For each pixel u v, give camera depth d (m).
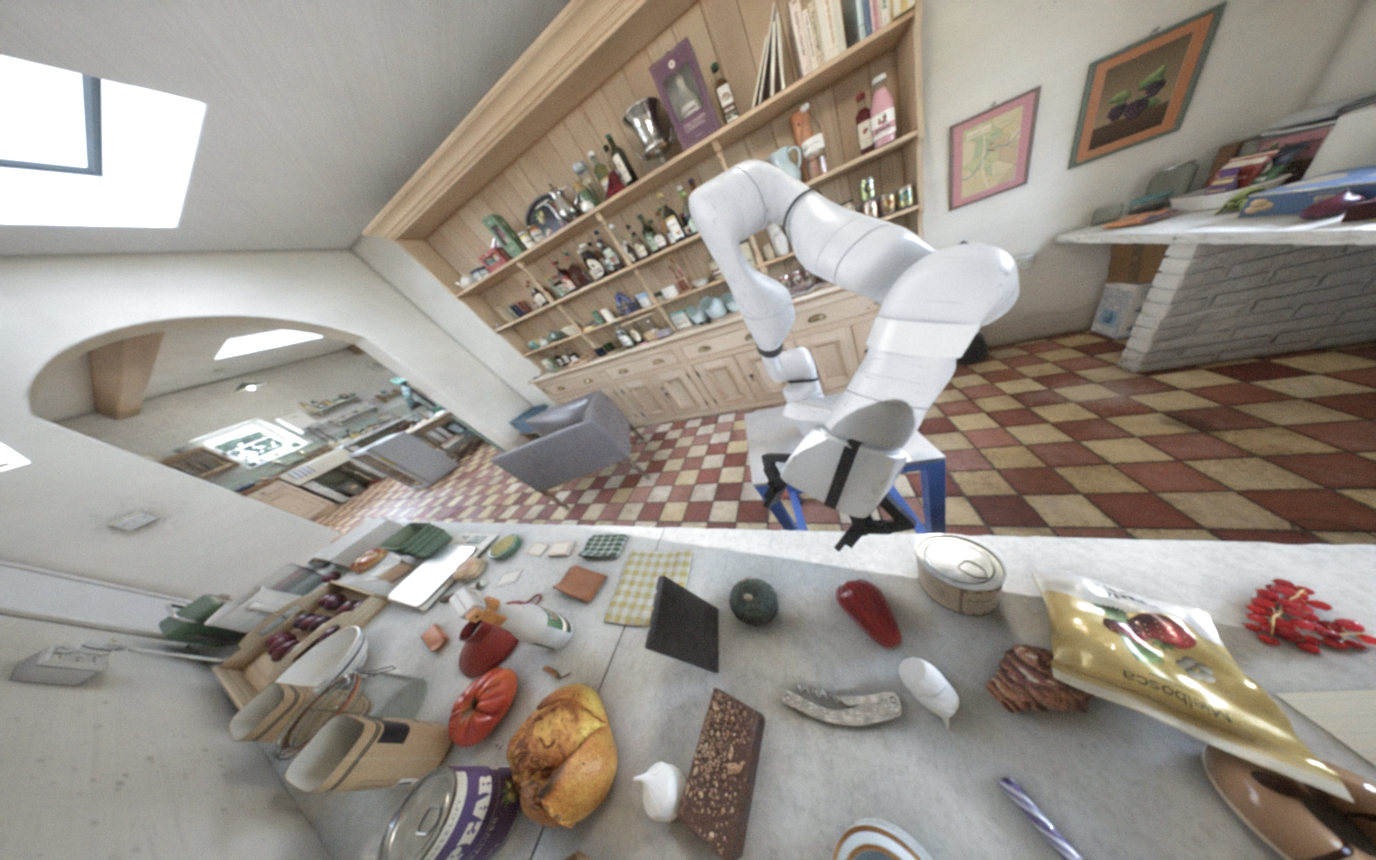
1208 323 1.160
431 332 2.829
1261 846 0.197
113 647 0.623
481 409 3.034
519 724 0.418
